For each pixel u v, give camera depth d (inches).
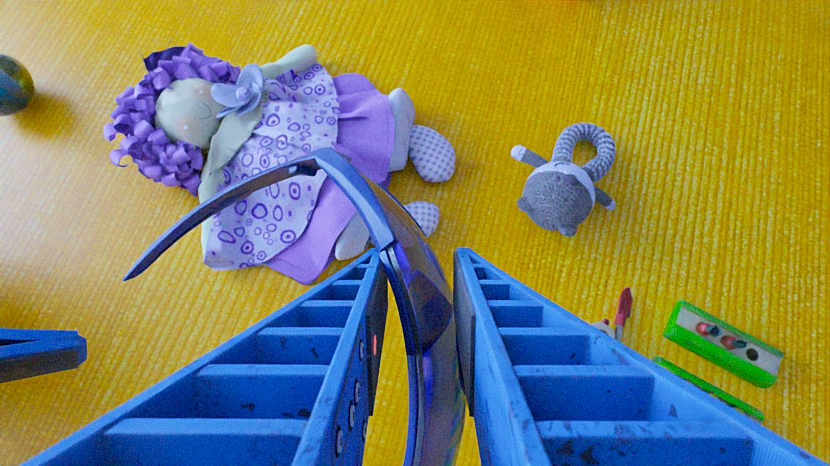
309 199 19.76
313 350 3.65
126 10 24.79
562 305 20.10
